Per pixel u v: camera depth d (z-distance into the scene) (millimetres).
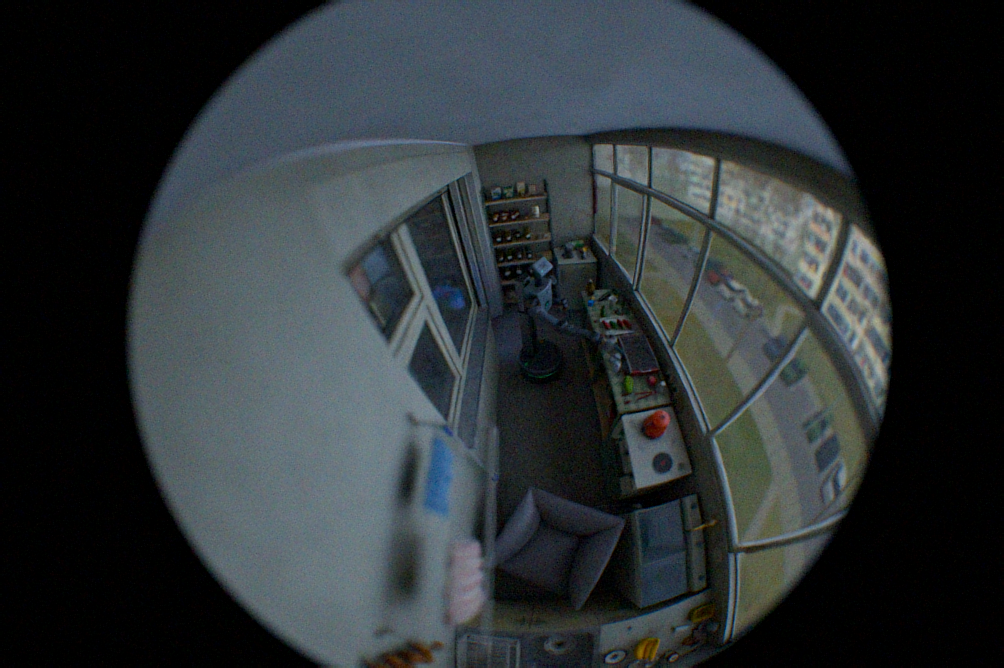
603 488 1770
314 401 416
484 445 1875
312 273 436
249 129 77
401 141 776
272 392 302
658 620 376
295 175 317
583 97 458
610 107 562
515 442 2277
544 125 1210
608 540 971
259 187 226
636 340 1788
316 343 448
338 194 491
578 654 369
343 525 370
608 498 1596
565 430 2284
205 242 133
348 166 503
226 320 205
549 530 1255
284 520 218
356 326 608
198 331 140
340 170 473
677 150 911
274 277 321
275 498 224
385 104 279
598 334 1557
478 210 2639
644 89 289
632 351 1716
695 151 718
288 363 357
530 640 493
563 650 416
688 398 1244
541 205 2996
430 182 1171
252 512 154
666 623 334
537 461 2093
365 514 465
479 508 1462
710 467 897
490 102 484
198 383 131
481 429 1852
